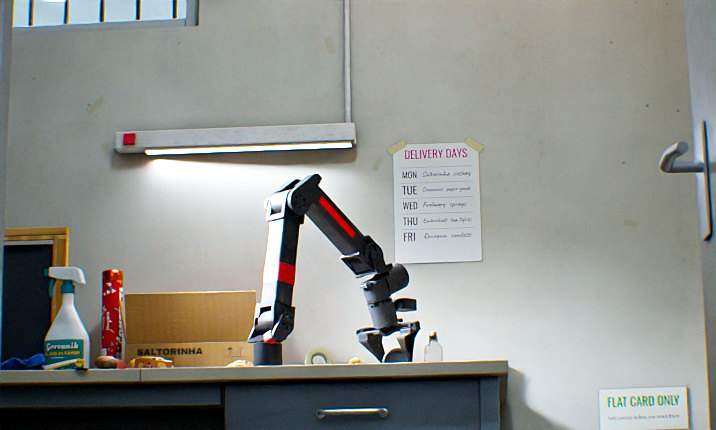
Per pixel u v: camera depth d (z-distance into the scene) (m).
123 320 3.652
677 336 3.799
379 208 3.928
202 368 3.248
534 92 3.960
